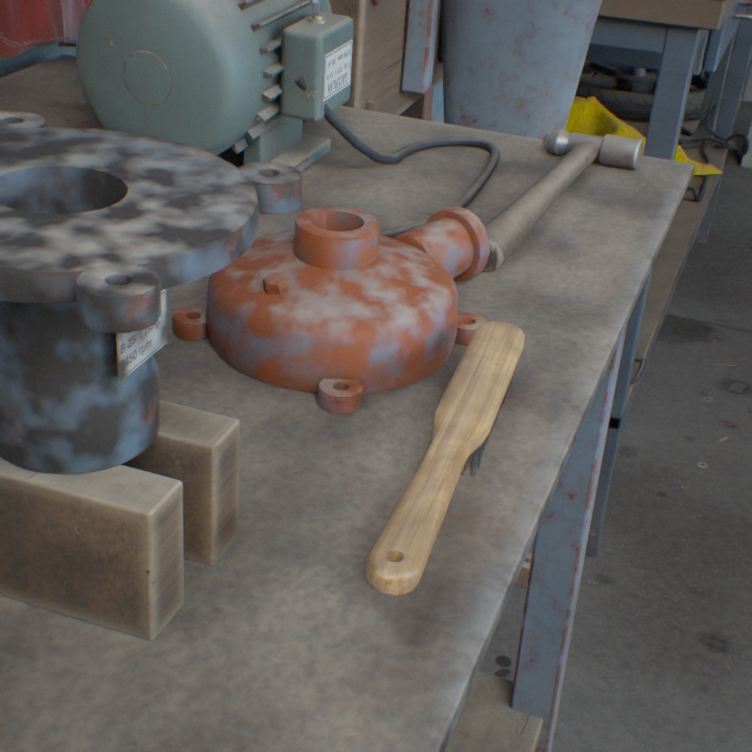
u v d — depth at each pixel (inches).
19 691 19.49
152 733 18.86
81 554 20.23
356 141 39.99
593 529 78.79
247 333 28.12
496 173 42.29
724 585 78.31
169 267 17.28
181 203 19.01
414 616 21.56
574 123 114.49
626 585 77.57
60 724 18.93
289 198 20.32
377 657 20.59
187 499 21.85
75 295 16.79
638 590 77.22
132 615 20.45
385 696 19.81
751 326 111.90
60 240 17.45
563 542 50.26
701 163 117.93
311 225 29.00
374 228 29.10
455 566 22.87
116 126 38.12
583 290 34.19
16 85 47.12
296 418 27.17
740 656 72.59
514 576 22.90
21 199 19.98
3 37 47.72
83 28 37.13
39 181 20.04
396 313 28.11
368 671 20.29
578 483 48.76
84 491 19.76
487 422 24.93
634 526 83.23
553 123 54.89
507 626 73.34
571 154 41.96
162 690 19.65
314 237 28.61
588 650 72.01
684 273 121.64
